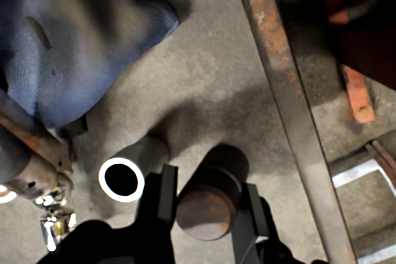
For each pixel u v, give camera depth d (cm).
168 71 17.8
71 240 9.9
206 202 13.4
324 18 102.1
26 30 16.9
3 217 22.9
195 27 16.9
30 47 17.5
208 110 18.1
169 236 11.3
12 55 18.6
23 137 16.9
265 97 17.3
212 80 17.5
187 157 19.1
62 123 17.5
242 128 18.0
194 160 19.1
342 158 113.7
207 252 20.7
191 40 17.1
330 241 19.5
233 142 18.3
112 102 18.9
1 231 23.3
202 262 21.0
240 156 17.6
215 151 17.4
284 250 12.5
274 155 18.1
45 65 16.9
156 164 17.0
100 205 21.1
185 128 18.6
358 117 104.4
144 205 12.9
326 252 19.7
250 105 17.6
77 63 15.8
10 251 23.7
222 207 13.3
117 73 16.5
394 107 106.0
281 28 16.6
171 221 12.3
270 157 18.2
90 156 20.2
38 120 17.9
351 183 115.7
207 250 20.7
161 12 15.8
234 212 13.5
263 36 16.8
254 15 16.6
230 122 18.0
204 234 13.9
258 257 12.6
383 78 56.0
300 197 18.6
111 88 18.7
